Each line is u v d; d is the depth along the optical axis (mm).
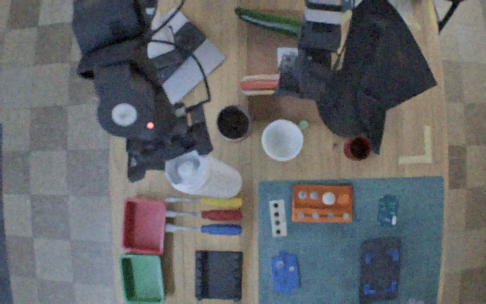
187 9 1015
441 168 1000
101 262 1884
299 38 754
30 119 1909
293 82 887
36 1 1931
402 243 992
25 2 1932
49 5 1930
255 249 994
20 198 1894
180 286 990
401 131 1004
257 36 1008
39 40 1923
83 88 1914
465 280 1878
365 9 1013
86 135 1905
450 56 1920
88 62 401
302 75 791
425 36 1013
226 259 983
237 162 1001
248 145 1003
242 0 1016
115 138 1003
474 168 1899
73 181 1898
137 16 407
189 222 996
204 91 1007
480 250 1884
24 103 1911
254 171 1000
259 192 997
